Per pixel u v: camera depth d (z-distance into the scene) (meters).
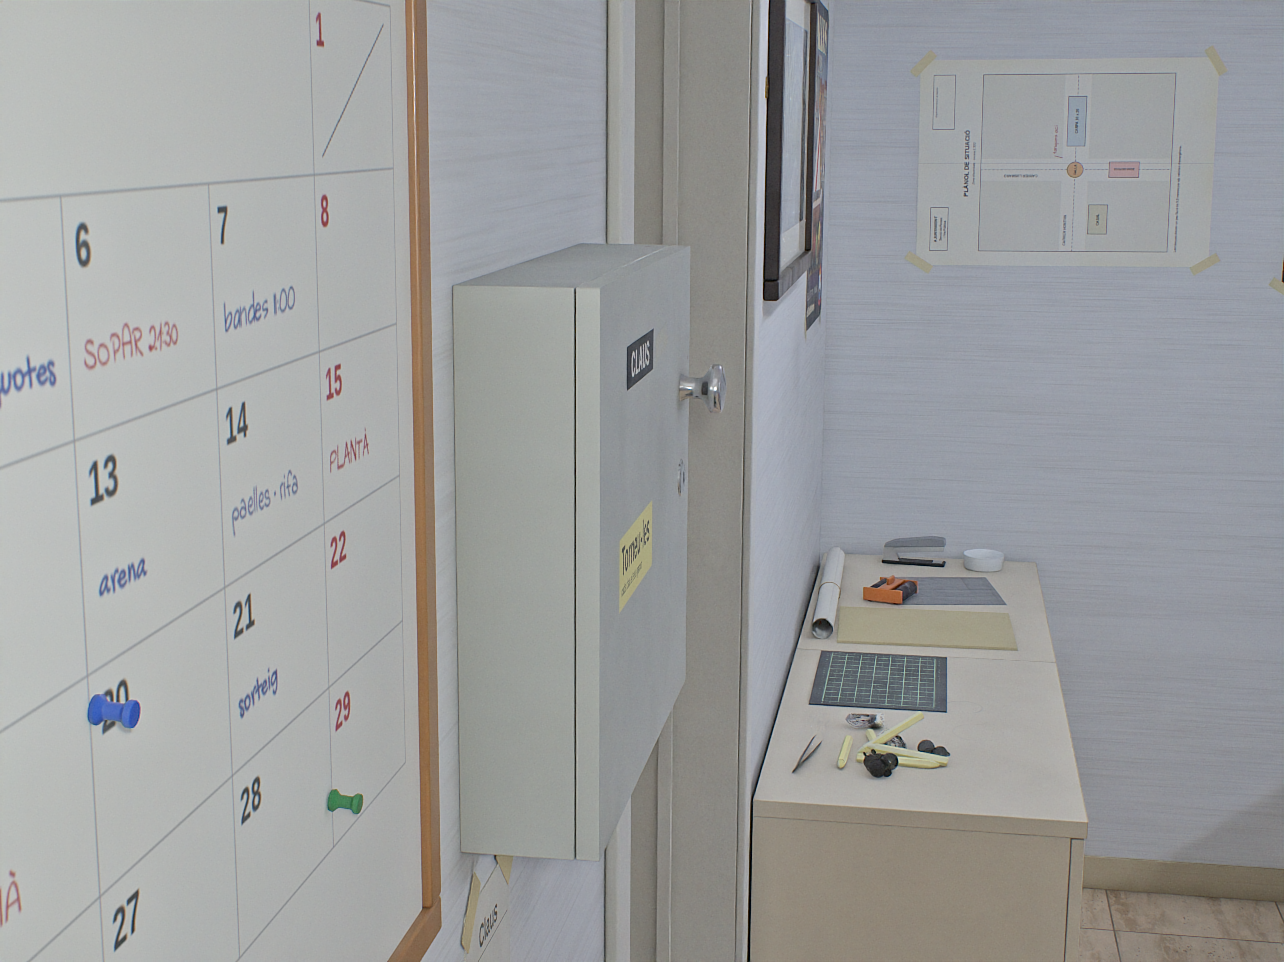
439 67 0.857
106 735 0.510
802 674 3.055
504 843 0.946
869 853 2.478
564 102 1.139
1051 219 3.727
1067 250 3.734
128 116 0.509
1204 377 3.740
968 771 2.604
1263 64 3.604
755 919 2.524
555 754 0.932
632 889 2.419
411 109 0.770
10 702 0.456
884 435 3.871
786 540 3.019
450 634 0.916
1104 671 3.892
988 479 3.853
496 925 1.037
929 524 3.892
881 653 3.168
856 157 3.768
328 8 0.668
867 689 2.966
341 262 0.694
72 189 0.478
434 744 0.835
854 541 3.926
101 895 0.511
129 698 0.524
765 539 2.636
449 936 0.937
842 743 2.717
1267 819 3.897
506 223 1.000
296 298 0.647
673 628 1.181
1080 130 3.684
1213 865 3.927
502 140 0.984
